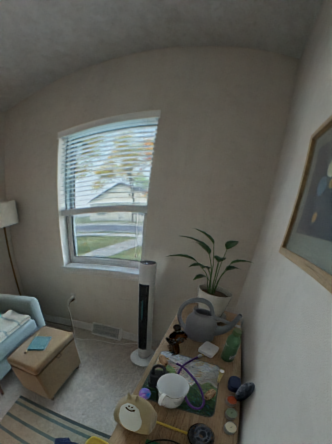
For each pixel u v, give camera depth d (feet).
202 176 2.695
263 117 1.193
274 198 2.278
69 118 1.429
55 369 4.301
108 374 5.479
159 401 1.559
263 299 2.259
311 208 0.930
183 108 1.386
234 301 4.728
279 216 1.947
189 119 1.617
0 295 4.649
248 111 1.169
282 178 1.787
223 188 2.801
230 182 2.657
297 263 1.142
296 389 1.041
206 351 2.466
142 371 5.730
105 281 5.249
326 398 0.734
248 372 2.223
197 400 1.968
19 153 1.980
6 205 2.919
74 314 6.518
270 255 2.238
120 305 5.775
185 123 1.716
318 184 0.747
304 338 1.068
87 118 1.532
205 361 2.408
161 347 2.485
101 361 5.801
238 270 4.107
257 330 2.260
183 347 2.543
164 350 2.451
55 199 3.424
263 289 2.347
